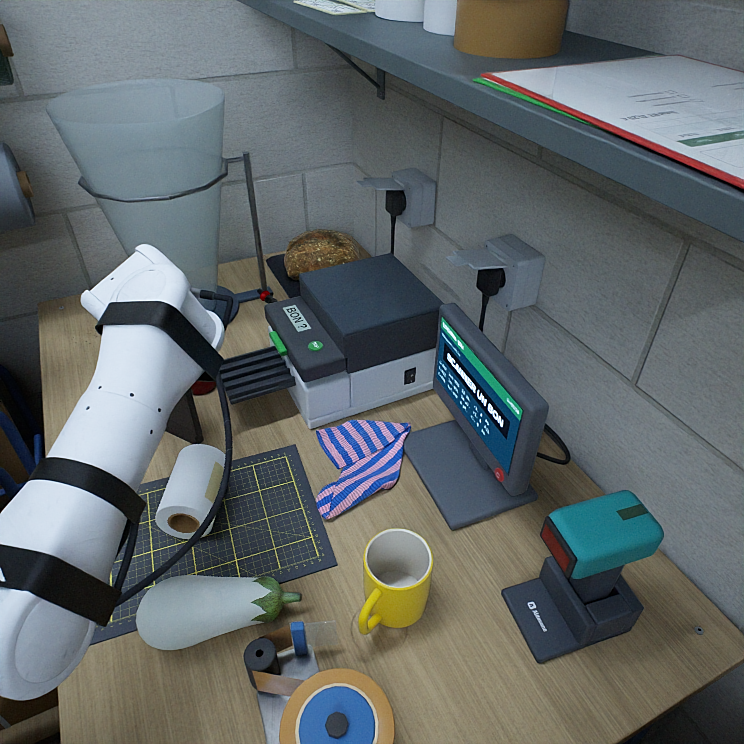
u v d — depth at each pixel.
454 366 0.788
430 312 0.884
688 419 0.679
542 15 0.538
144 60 1.060
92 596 0.451
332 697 0.552
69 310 1.174
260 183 1.293
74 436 0.486
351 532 0.768
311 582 0.712
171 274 0.563
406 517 0.788
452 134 0.959
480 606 0.689
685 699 0.620
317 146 1.302
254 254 1.388
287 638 0.626
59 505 0.448
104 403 0.503
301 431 0.913
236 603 0.635
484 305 0.885
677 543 0.750
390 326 0.861
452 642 0.656
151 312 0.536
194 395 0.977
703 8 0.535
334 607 0.687
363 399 0.928
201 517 0.723
